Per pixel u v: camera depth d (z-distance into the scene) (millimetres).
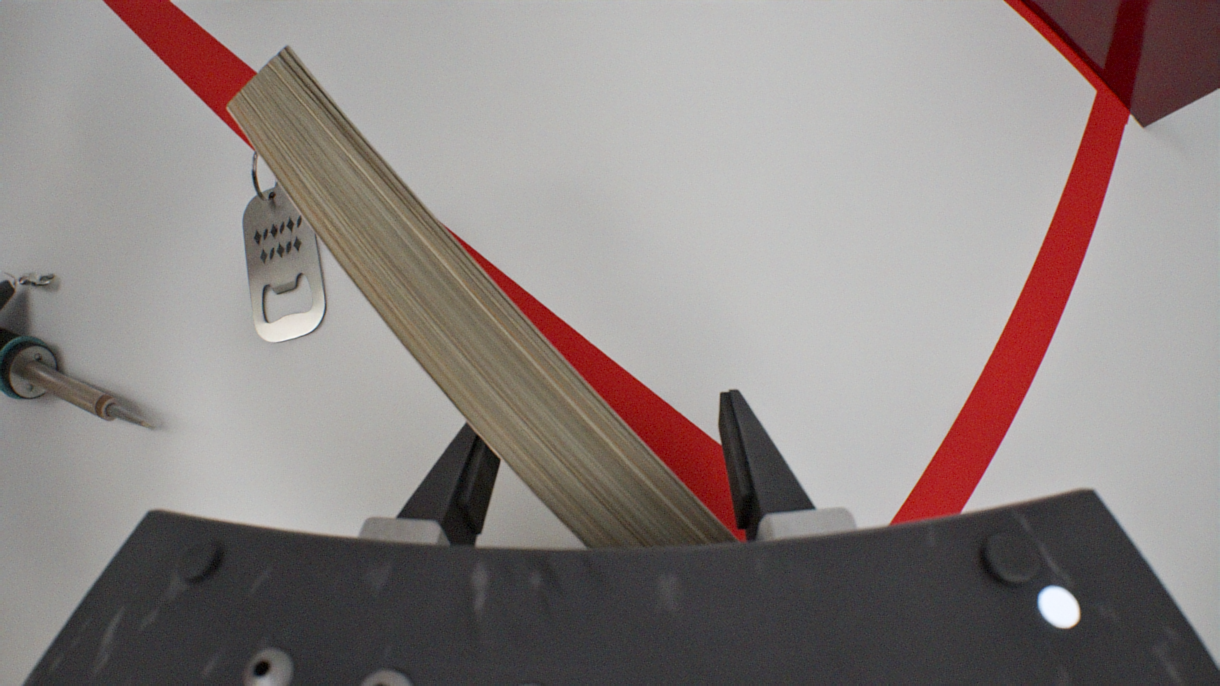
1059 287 208
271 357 198
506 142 212
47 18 226
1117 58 208
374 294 95
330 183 98
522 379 94
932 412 200
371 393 197
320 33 219
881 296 206
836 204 211
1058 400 201
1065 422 200
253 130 99
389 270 96
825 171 213
